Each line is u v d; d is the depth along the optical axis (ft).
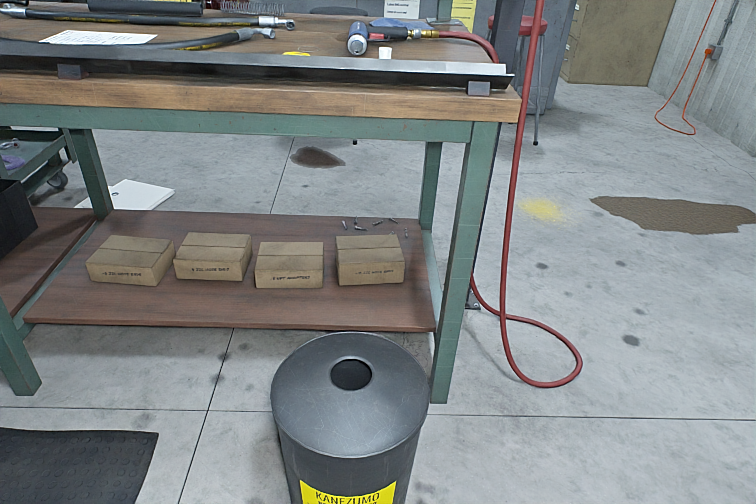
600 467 4.356
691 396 5.048
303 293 4.966
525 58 11.001
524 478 4.241
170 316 4.615
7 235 5.253
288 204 7.841
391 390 3.160
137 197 7.675
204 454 4.292
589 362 5.368
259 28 4.093
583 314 6.005
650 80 13.986
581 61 13.730
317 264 4.993
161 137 9.746
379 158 9.395
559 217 7.882
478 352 5.416
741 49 10.642
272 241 5.689
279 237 5.762
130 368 5.024
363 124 3.288
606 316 5.993
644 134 11.040
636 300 6.268
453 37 4.271
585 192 8.626
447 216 7.754
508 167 9.320
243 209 7.656
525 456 4.412
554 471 4.306
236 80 3.139
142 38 3.898
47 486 3.973
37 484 3.983
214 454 4.296
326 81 3.146
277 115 3.247
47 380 4.858
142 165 8.723
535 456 4.416
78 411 4.587
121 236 5.237
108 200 5.985
